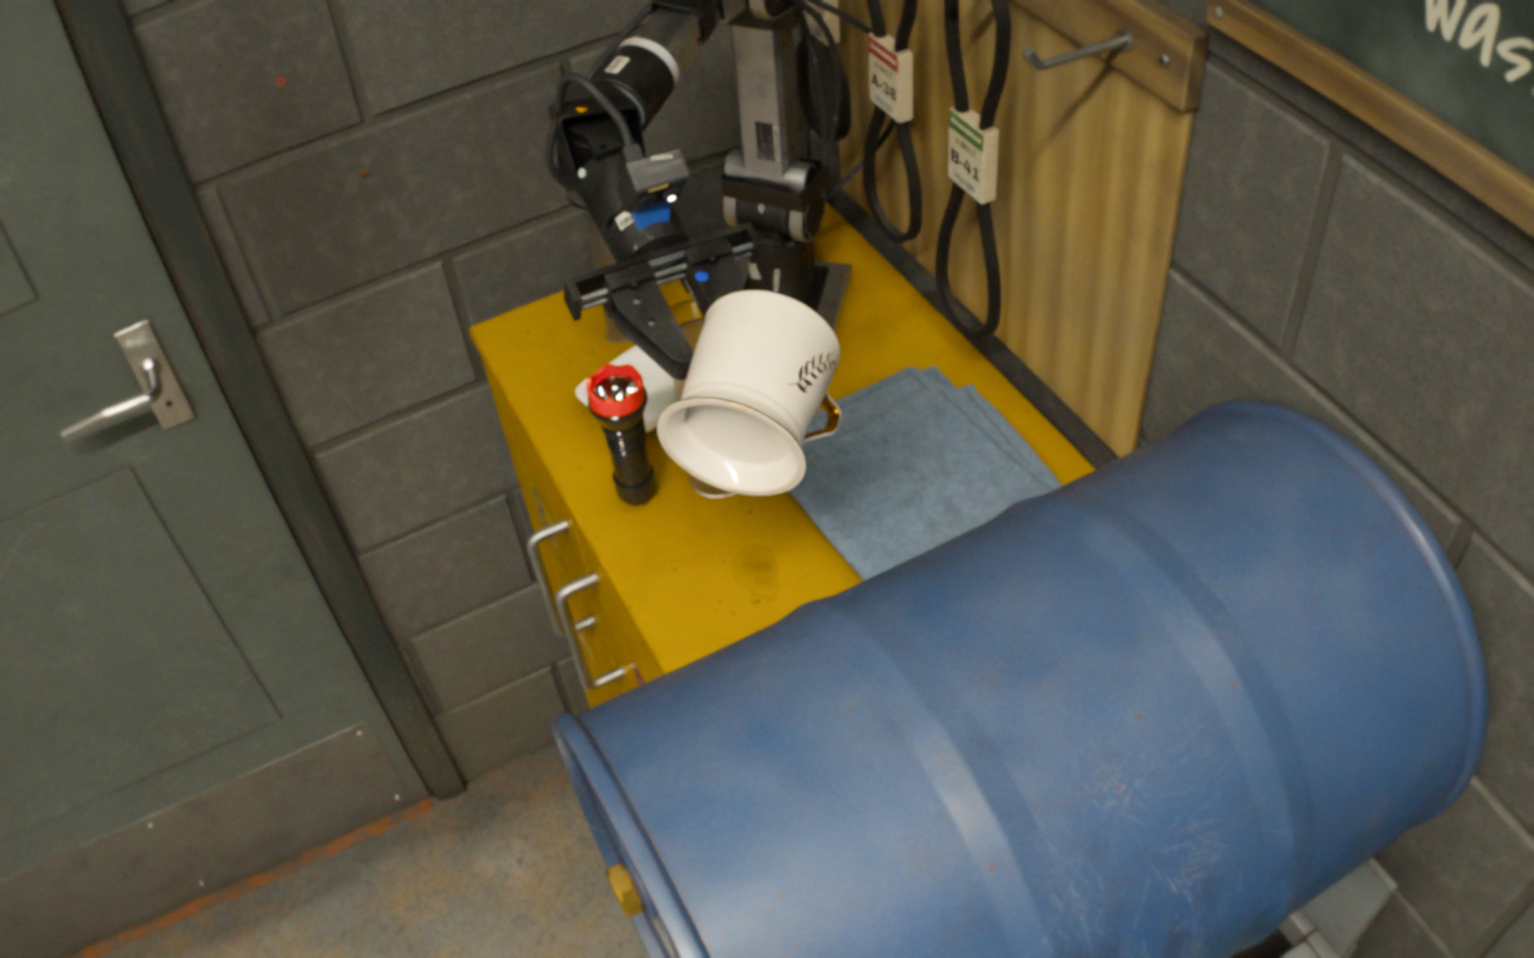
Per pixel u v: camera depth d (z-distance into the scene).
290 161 1.299
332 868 2.045
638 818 0.730
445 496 1.710
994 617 0.811
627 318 0.902
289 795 1.946
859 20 1.342
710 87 1.493
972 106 1.210
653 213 0.916
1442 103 0.706
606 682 1.431
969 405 1.299
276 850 2.018
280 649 1.741
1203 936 0.784
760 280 1.394
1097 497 0.901
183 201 1.248
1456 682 0.824
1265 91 0.865
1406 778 0.825
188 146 1.229
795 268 1.379
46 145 1.148
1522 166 0.669
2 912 1.794
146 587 1.553
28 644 1.511
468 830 2.082
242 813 1.920
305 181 1.322
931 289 1.474
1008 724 0.758
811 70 1.525
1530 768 0.853
